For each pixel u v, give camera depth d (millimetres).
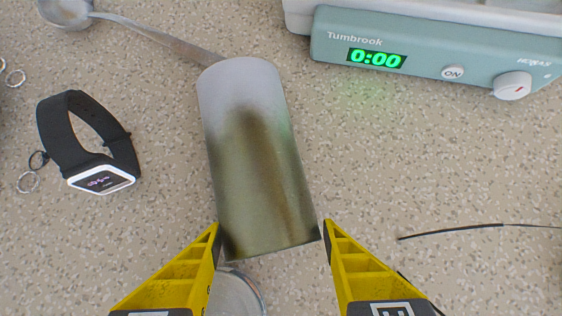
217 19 309
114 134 260
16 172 266
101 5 320
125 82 290
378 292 155
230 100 203
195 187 257
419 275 231
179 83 288
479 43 226
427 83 280
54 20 298
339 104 276
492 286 227
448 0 227
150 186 258
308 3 246
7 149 273
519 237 237
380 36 234
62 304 232
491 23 228
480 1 253
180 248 242
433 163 257
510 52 224
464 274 230
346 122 270
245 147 192
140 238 245
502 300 224
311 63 290
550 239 235
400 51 244
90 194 258
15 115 283
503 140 261
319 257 237
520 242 235
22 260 243
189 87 286
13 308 232
